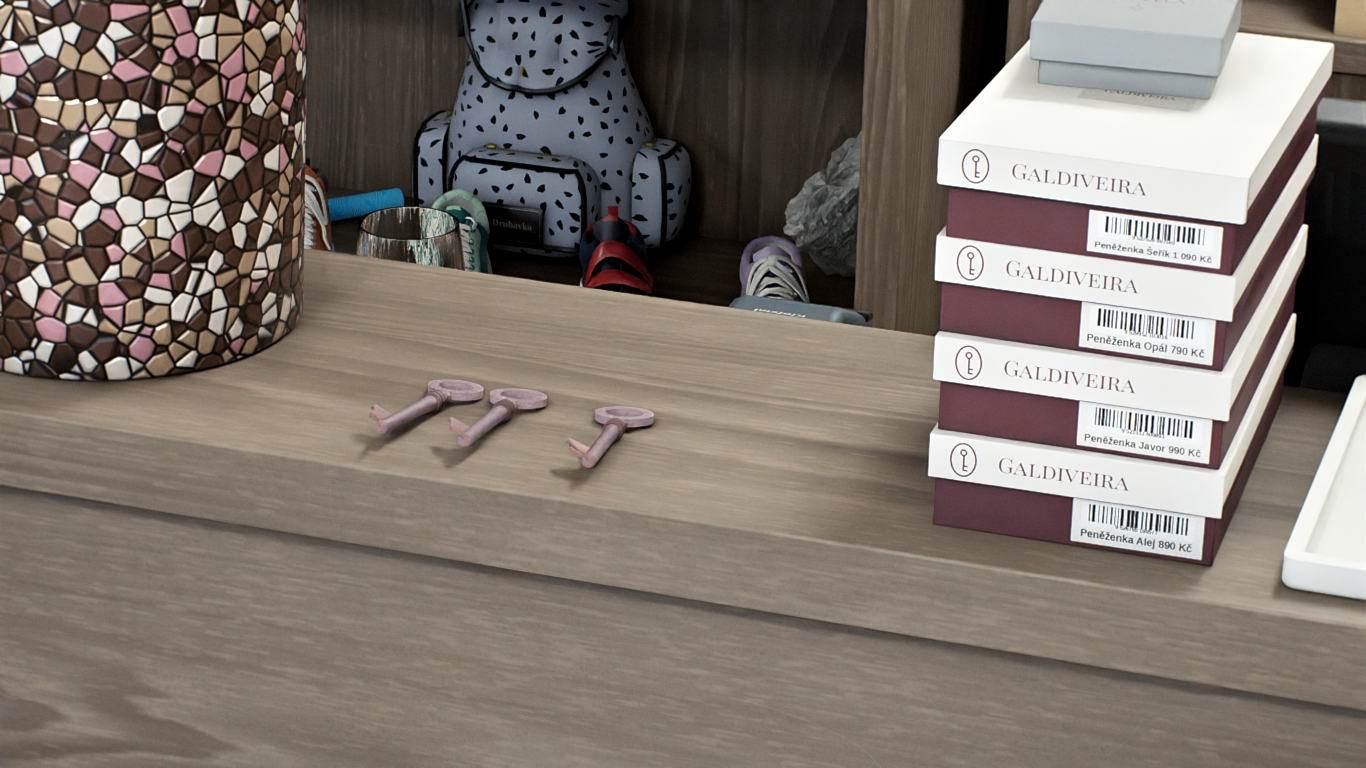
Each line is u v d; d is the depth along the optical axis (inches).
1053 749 60.83
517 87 136.20
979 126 58.89
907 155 120.43
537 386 66.41
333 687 65.22
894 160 120.16
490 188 136.60
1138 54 60.35
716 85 139.81
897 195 120.59
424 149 139.81
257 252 66.73
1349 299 69.29
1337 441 63.18
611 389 66.36
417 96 144.28
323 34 144.64
